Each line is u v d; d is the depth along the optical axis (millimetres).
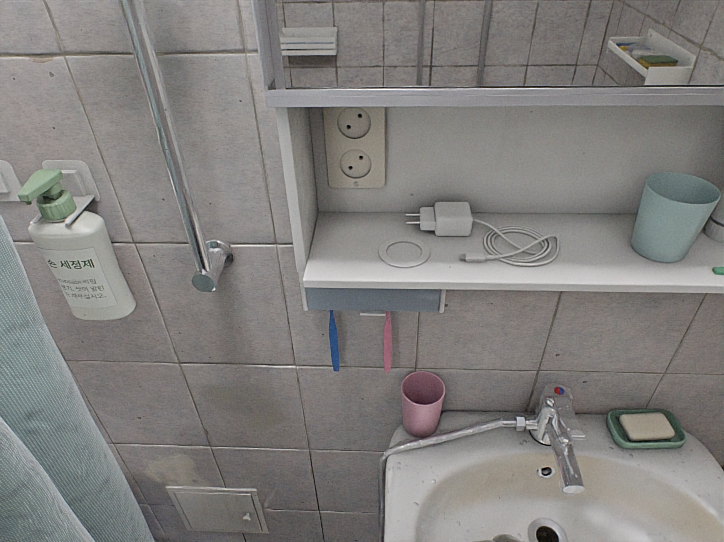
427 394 884
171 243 722
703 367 824
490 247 593
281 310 790
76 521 536
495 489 882
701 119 569
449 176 628
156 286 771
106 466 688
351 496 1138
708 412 894
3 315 500
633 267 563
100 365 895
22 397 539
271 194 661
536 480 879
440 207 619
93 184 662
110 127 614
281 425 981
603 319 769
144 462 1090
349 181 629
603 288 546
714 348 796
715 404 880
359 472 1073
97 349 869
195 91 581
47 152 639
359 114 584
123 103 594
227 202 672
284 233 699
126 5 470
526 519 877
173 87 580
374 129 586
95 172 653
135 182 660
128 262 745
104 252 664
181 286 769
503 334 799
